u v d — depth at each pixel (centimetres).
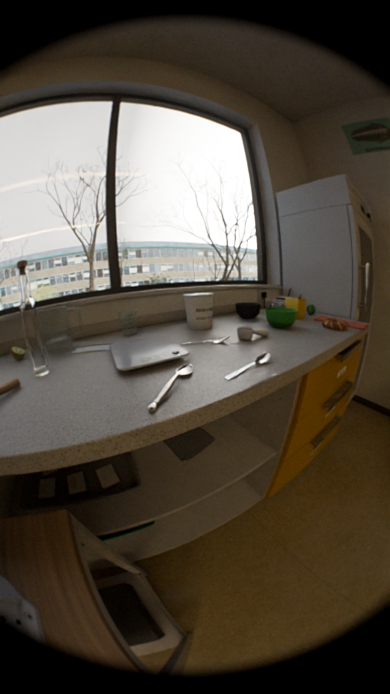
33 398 29.6
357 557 24.8
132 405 28.4
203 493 47.1
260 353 45.6
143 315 86.8
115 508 41.5
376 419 104.3
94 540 23.7
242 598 27.7
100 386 34.5
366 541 29.7
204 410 27.4
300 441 60.2
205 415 27.8
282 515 63.8
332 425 72.8
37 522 17.2
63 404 28.3
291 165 106.2
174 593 33.1
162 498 45.9
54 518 19.1
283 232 108.6
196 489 48.7
